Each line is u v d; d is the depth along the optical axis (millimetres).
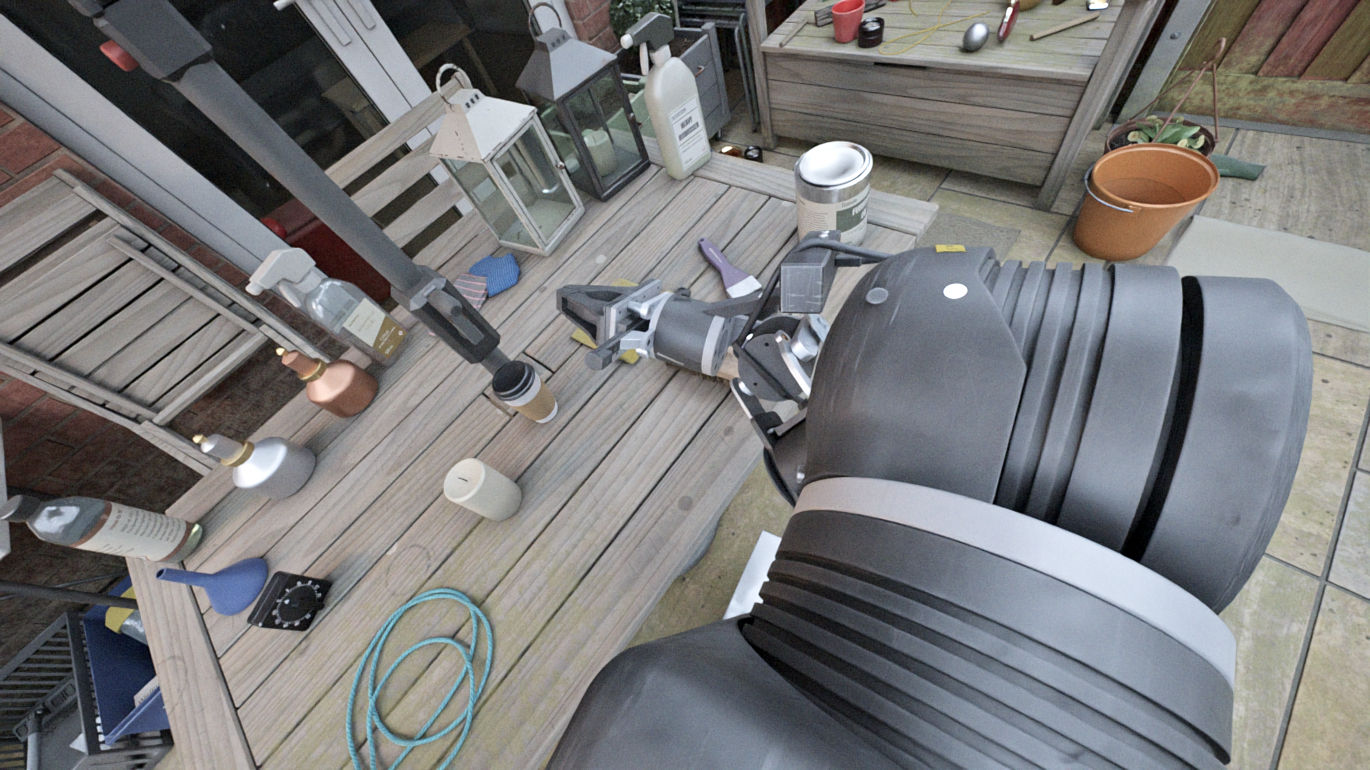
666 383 731
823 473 126
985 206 1704
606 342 338
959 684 82
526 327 870
